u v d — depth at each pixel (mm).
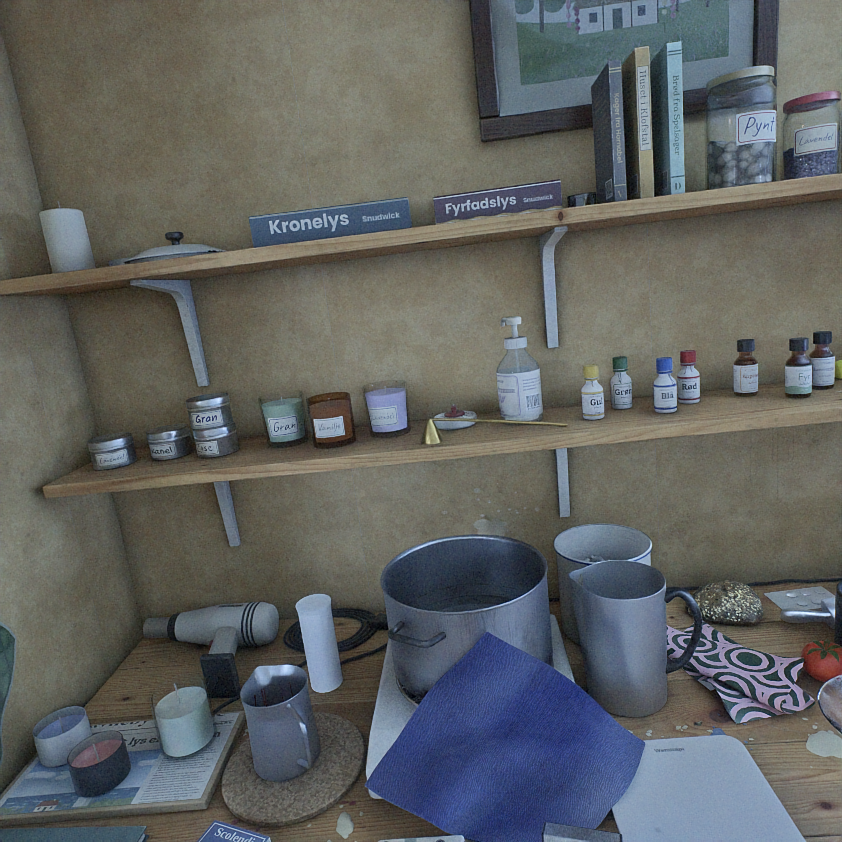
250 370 1062
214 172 992
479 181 974
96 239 1026
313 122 968
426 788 656
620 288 998
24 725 866
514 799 668
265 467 888
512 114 942
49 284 846
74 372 1056
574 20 903
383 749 714
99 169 1001
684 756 700
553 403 1046
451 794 646
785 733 738
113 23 952
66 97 979
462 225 799
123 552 1145
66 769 804
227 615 1048
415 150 969
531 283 1004
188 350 1060
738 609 954
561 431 872
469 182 975
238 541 1124
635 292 998
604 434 850
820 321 993
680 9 893
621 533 1018
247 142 980
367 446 919
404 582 882
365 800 714
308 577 1143
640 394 1035
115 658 1088
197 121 977
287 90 959
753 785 651
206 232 1014
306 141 974
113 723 886
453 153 967
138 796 744
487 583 922
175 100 971
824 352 1003
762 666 830
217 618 1048
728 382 1022
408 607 728
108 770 753
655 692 789
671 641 905
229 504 1101
